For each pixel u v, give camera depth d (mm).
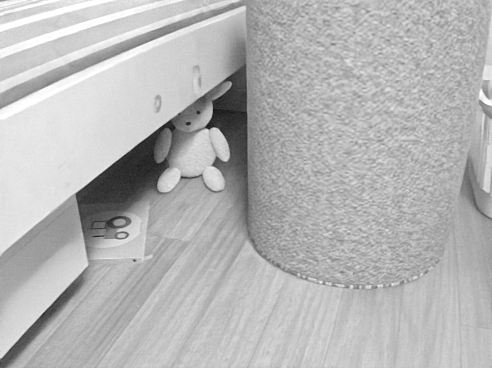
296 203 756
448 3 571
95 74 572
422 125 649
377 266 760
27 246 596
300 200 748
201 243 910
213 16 953
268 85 718
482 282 787
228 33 985
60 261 671
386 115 640
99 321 721
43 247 629
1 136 437
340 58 620
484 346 654
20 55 470
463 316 715
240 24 1047
